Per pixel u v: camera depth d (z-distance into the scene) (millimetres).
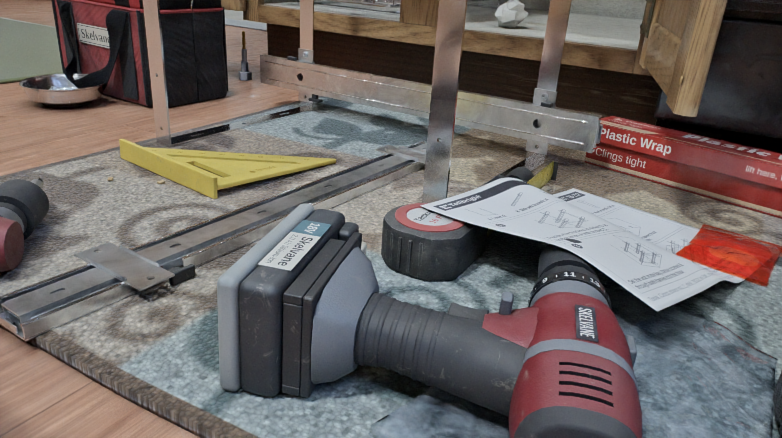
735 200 706
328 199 620
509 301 353
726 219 667
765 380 407
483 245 542
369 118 976
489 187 589
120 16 936
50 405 357
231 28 1944
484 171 768
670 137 746
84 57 1038
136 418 351
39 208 520
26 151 758
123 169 696
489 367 321
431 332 339
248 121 905
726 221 662
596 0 1427
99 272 457
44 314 403
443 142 562
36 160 731
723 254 583
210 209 607
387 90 890
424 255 489
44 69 1178
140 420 350
